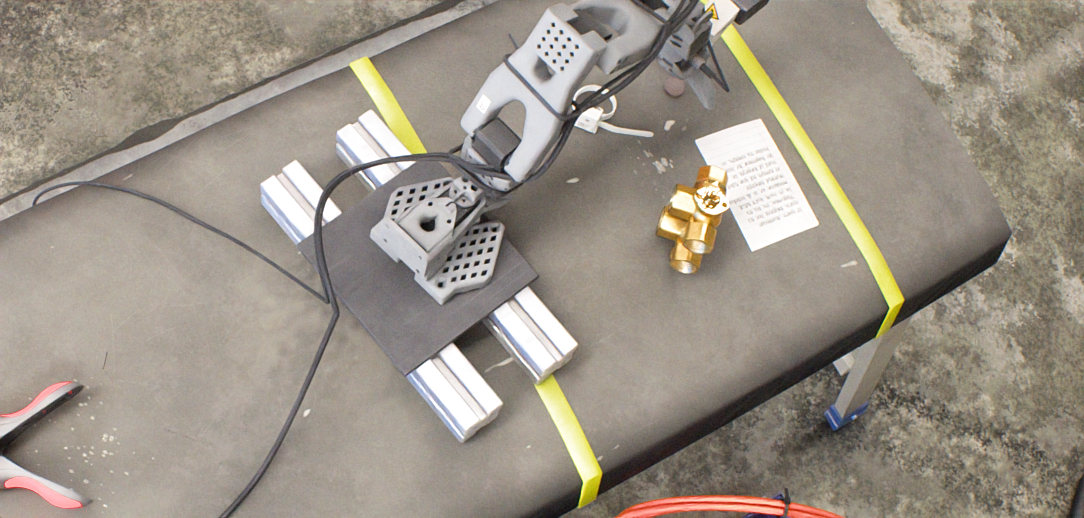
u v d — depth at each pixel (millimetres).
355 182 1286
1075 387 2014
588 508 1961
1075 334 2045
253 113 1318
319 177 1287
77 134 2162
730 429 1998
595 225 1273
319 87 1328
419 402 1218
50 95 2186
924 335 2045
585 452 1208
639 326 1238
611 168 1292
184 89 2188
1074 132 2172
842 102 1320
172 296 1249
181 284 1254
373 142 1262
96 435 1208
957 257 1271
